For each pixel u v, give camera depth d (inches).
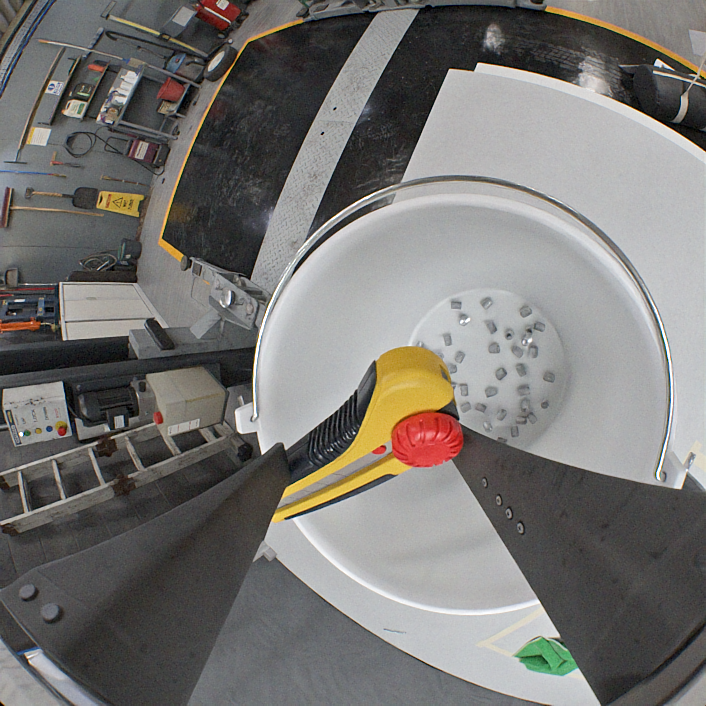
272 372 9.59
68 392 30.20
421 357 3.58
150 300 106.04
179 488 61.12
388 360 3.66
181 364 48.62
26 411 21.19
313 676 15.25
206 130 81.08
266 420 9.62
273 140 62.33
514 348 14.49
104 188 90.96
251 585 23.58
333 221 7.19
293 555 26.47
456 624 16.96
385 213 6.55
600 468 6.66
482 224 6.45
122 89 65.29
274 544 27.98
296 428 10.82
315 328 10.48
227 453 80.40
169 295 94.29
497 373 14.98
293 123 58.61
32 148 47.84
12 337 60.46
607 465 6.28
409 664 18.35
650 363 4.08
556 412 13.57
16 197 52.79
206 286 79.25
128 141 82.28
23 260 69.22
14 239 60.71
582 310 7.52
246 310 55.77
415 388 3.40
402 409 3.62
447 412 3.64
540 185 13.05
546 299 10.75
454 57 36.89
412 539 9.94
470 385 16.25
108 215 100.13
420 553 9.18
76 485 42.71
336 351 12.26
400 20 39.64
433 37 37.77
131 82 61.90
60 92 41.03
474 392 16.15
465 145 14.99
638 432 4.88
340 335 11.96
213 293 62.24
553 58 26.82
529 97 12.04
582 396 10.28
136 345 42.36
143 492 53.86
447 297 16.46
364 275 9.81
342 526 9.77
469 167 15.12
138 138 84.62
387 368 3.56
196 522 2.04
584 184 11.57
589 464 7.55
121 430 64.93
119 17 36.34
